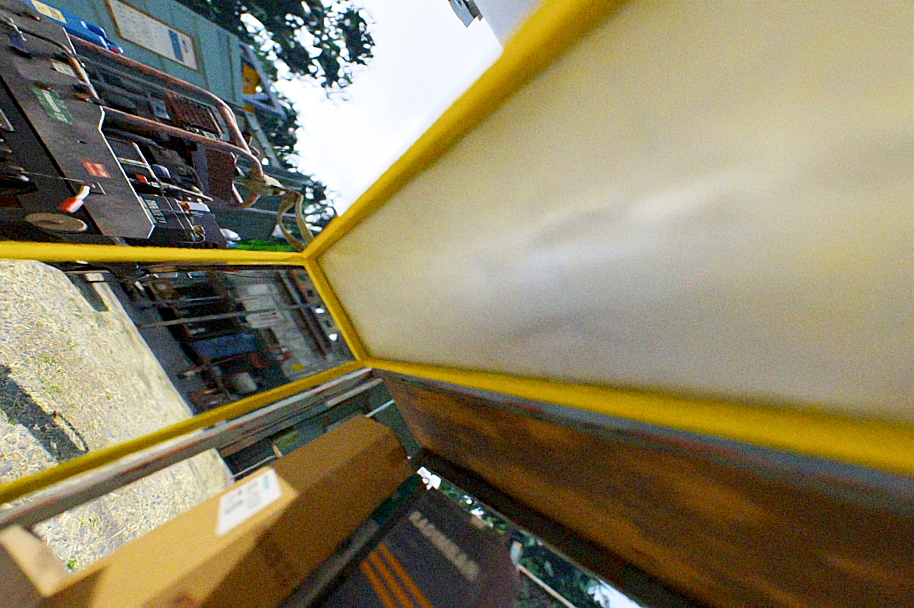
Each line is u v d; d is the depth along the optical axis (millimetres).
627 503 322
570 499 392
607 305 179
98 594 248
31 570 259
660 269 151
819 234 110
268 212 3502
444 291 288
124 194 685
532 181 179
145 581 251
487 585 296
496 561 317
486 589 293
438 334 330
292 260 478
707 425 149
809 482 166
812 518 204
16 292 1028
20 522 272
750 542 243
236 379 4469
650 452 273
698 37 110
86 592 253
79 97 668
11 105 595
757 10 99
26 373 842
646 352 175
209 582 260
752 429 136
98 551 718
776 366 135
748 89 107
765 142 110
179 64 2994
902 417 115
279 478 385
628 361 185
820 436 120
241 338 4637
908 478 151
